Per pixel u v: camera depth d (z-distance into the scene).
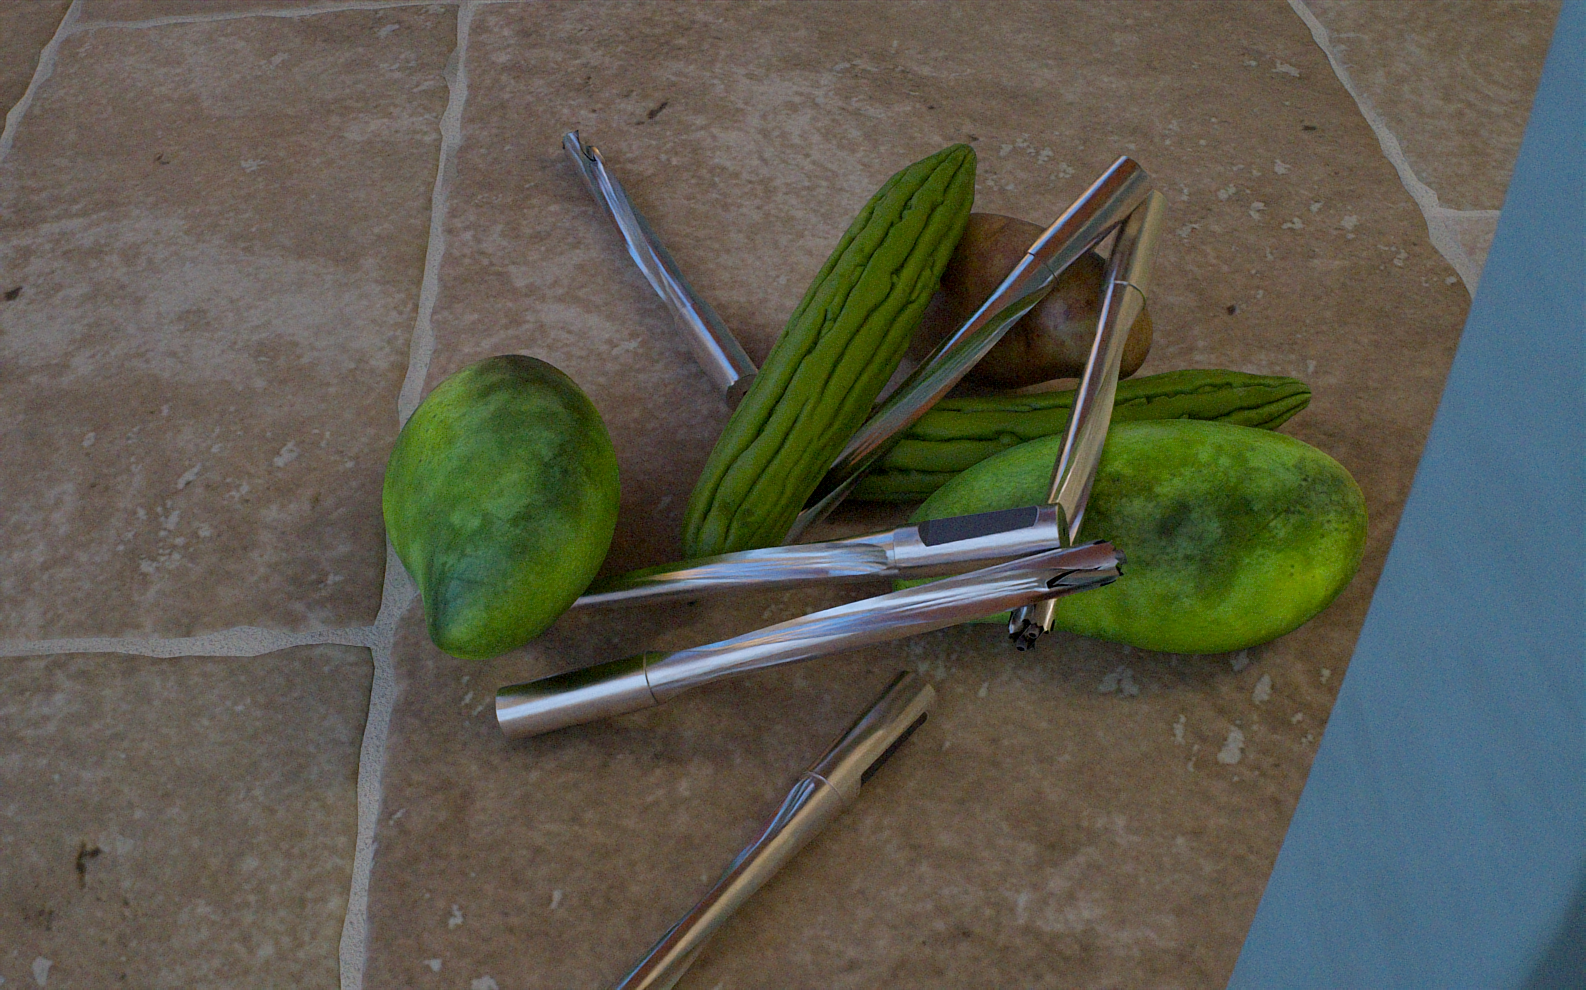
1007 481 0.522
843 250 0.557
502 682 0.519
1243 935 0.459
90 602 0.538
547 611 0.464
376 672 0.522
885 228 0.556
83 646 0.526
